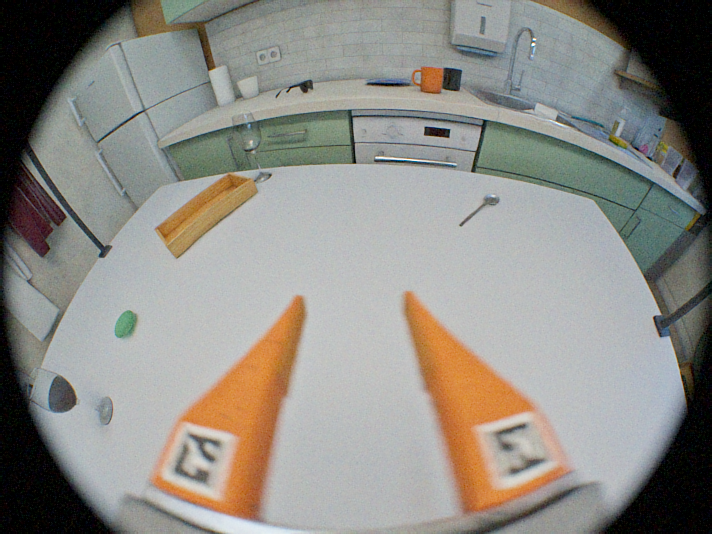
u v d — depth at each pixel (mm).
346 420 271
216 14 586
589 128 614
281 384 71
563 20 392
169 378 303
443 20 623
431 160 697
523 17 479
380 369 313
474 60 750
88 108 470
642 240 669
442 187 583
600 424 196
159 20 529
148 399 274
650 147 545
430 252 441
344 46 809
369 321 361
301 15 672
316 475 225
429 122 633
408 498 200
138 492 164
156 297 415
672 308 790
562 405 236
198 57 753
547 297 356
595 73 519
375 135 705
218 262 465
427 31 688
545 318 331
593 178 579
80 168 613
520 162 651
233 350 339
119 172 829
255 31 728
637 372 221
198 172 891
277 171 706
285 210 558
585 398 231
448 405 55
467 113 546
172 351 335
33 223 349
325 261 443
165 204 689
